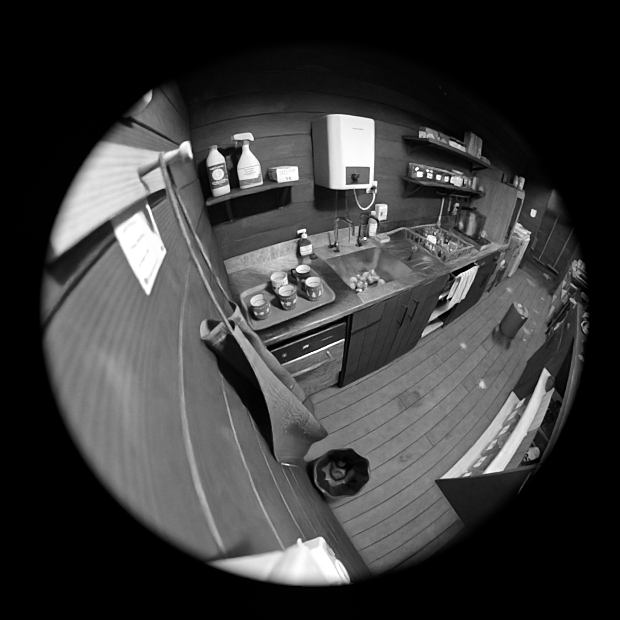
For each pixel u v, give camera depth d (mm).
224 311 606
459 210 1645
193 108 454
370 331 1077
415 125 872
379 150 964
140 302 130
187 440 124
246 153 649
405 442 1144
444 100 725
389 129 866
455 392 1349
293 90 563
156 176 159
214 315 439
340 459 1001
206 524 69
